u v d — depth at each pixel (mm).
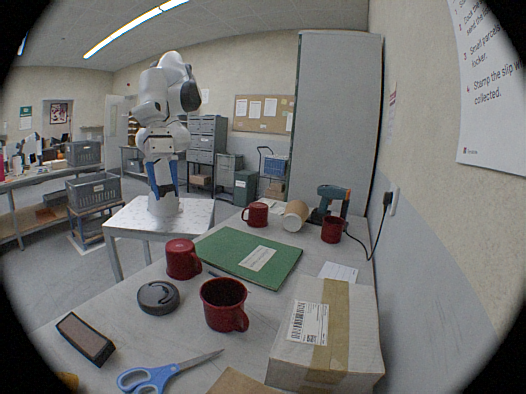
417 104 403
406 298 290
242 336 341
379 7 943
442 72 246
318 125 1128
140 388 178
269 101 3421
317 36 1019
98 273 1404
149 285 410
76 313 270
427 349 155
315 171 1183
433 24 240
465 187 183
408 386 144
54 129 5542
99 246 1787
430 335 165
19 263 983
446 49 213
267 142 3589
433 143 303
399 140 583
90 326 240
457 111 207
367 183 1083
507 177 102
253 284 501
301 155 1197
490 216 124
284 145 3487
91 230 1808
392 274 416
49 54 2350
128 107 4599
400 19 485
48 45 1975
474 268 131
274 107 3407
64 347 179
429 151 322
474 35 120
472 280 128
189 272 484
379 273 540
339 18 2404
